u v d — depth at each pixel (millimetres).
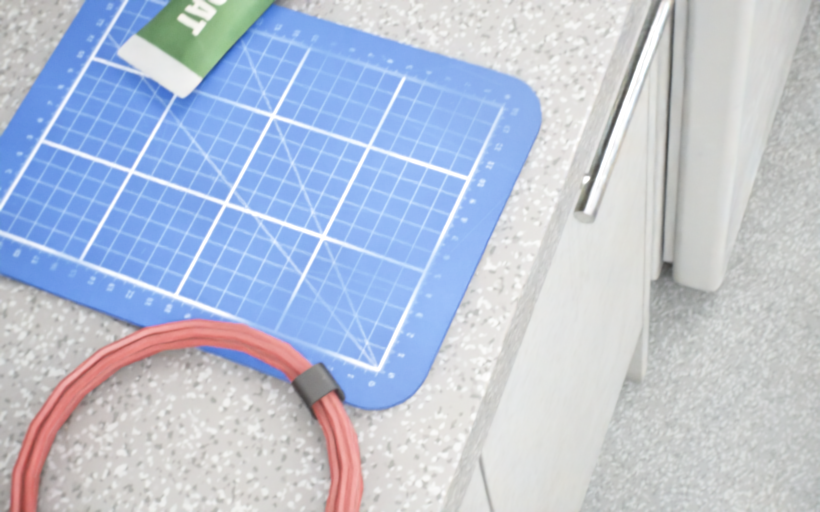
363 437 664
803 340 1635
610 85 758
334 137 731
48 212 730
